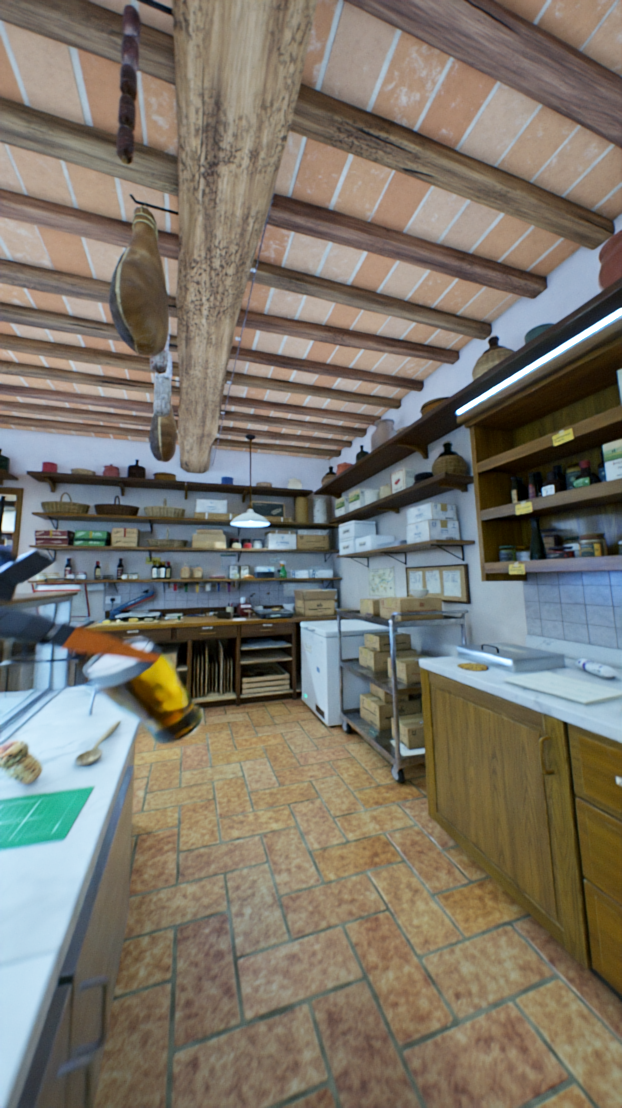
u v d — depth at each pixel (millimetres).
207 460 3376
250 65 784
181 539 3644
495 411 1614
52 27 876
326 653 2563
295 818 1581
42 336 2061
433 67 991
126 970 971
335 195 1321
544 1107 712
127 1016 868
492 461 1645
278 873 1285
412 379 2544
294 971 964
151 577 3317
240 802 1696
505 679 1181
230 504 3840
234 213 1103
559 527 1592
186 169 1007
